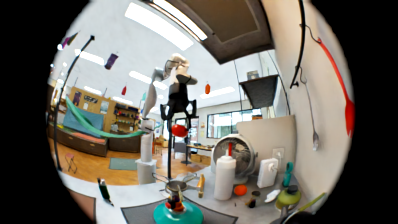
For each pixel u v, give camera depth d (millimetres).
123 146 2475
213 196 234
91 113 1608
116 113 2579
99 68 1301
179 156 3728
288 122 341
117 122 2764
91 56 786
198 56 1530
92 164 706
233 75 2011
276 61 442
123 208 72
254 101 937
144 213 94
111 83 2197
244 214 112
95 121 1682
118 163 1448
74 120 846
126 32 760
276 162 245
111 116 2567
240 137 362
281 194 107
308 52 83
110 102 2569
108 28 487
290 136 314
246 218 93
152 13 604
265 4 118
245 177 328
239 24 317
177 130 268
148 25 796
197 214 97
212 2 212
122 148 2422
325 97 64
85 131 1190
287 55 237
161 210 90
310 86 133
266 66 959
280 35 201
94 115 1709
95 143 1189
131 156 2329
